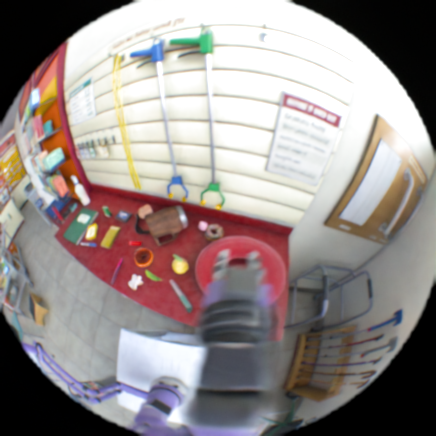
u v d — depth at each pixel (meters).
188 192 0.669
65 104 0.398
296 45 0.144
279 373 0.679
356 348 0.330
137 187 0.753
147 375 0.281
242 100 0.359
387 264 0.445
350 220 0.517
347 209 0.488
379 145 0.233
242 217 0.746
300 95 0.282
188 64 0.288
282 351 0.856
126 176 0.753
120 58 0.229
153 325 1.036
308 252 0.818
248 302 0.099
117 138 0.570
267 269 0.551
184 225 0.684
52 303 0.816
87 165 0.774
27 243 1.232
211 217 0.814
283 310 0.480
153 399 0.127
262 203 0.639
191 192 0.712
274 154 0.461
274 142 0.430
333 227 0.596
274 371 0.708
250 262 0.214
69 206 1.110
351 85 0.157
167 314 0.467
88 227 0.711
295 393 0.397
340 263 0.804
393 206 0.335
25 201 2.024
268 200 0.618
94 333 0.810
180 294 0.519
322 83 0.215
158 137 0.533
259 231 0.760
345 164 0.388
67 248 0.590
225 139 0.480
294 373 0.601
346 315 0.674
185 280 0.572
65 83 0.257
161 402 0.126
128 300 1.166
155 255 0.641
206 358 0.067
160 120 0.482
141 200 0.884
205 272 0.534
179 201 0.804
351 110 0.235
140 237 0.702
